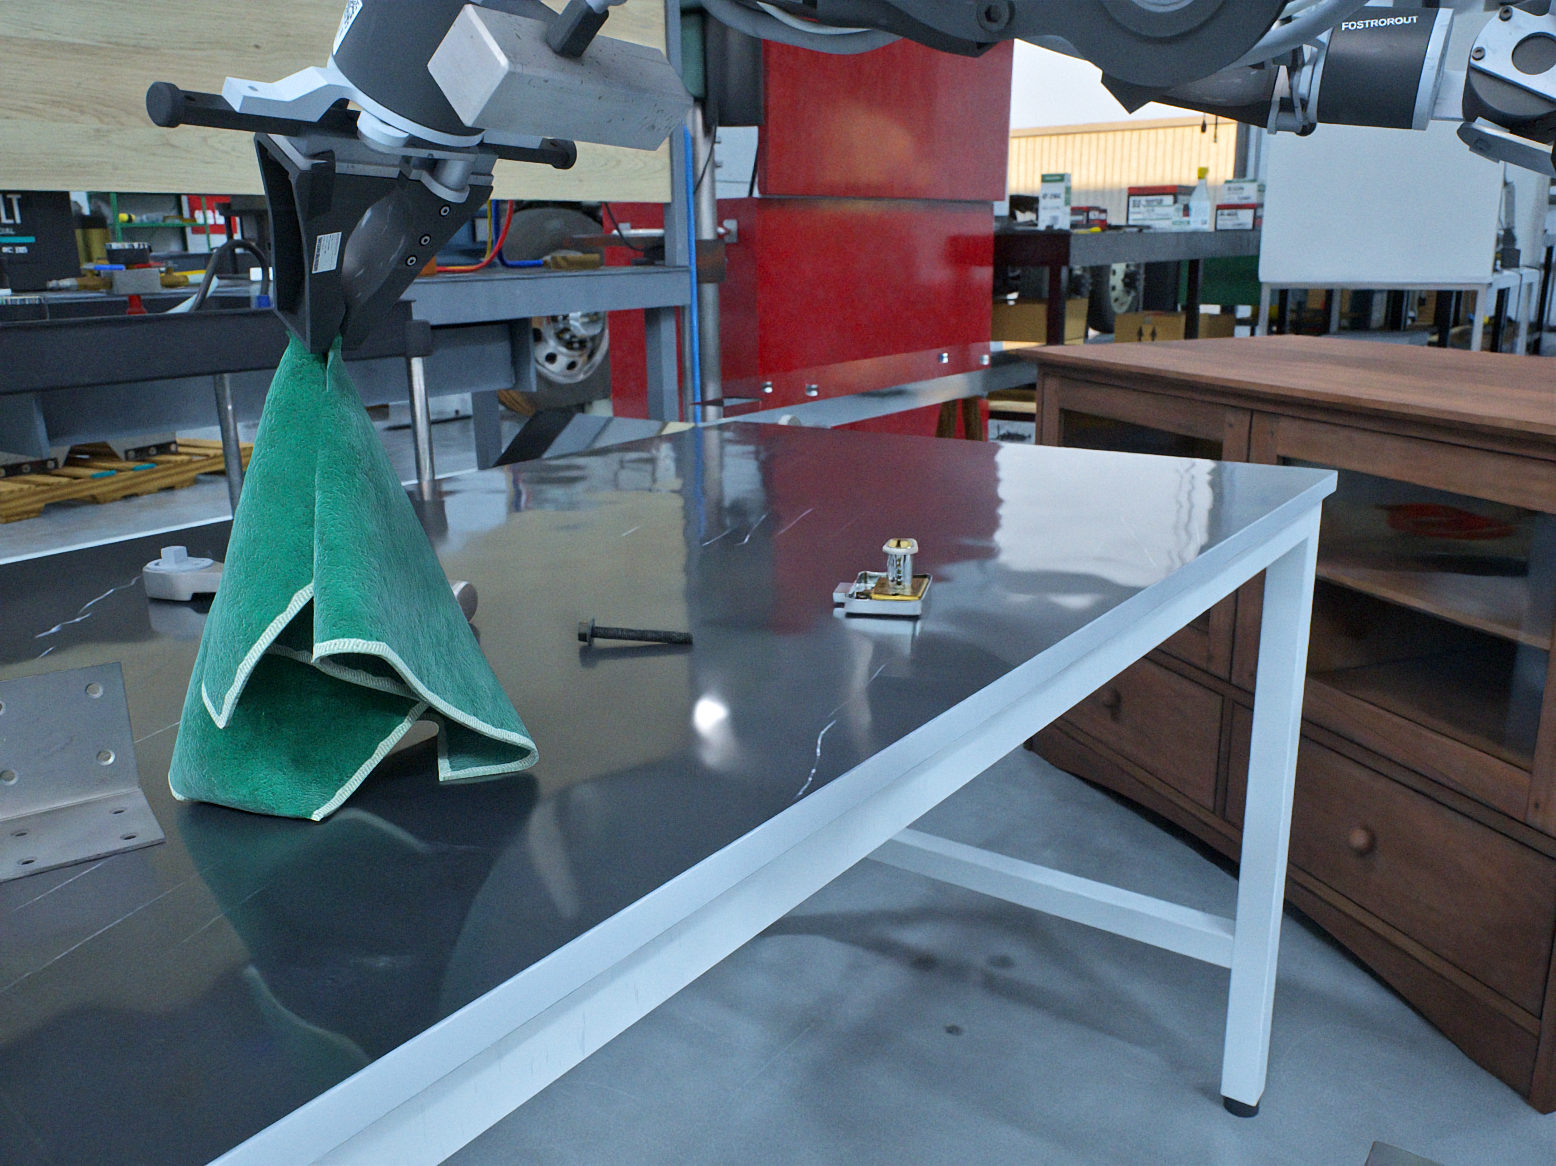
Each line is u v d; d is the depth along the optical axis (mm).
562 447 2273
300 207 437
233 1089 366
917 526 1063
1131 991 1694
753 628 792
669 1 2767
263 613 489
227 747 536
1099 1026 1620
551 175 2583
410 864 497
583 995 465
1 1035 393
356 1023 396
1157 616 924
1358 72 628
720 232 3543
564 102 396
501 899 469
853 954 1793
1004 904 1920
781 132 3482
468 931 448
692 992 1709
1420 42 614
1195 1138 1417
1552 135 625
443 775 575
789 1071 1543
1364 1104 1467
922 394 2859
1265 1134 1421
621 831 522
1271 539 1147
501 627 803
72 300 1870
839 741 611
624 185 2753
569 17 382
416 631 514
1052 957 1777
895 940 1827
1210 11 308
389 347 1604
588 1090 1515
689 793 557
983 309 4658
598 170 2685
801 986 1718
